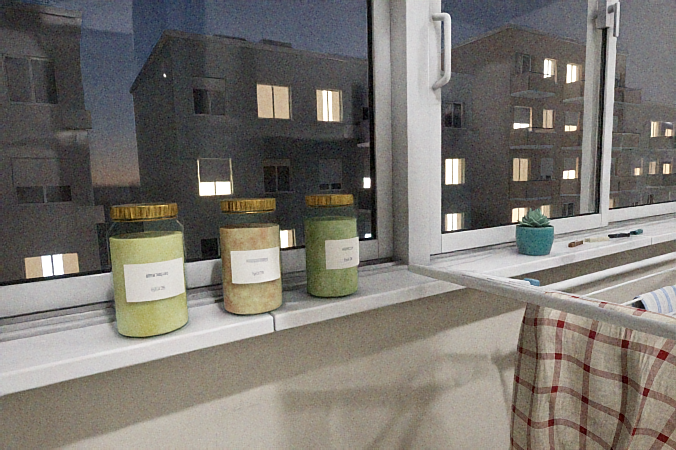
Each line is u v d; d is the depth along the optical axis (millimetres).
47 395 530
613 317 392
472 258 971
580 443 556
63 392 539
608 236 1205
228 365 651
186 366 617
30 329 561
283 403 707
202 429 638
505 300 999
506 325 1009
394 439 847
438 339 890
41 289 594
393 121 889
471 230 999
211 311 633
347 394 776
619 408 505
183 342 538
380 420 823
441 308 888
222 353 644
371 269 859
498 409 1018
